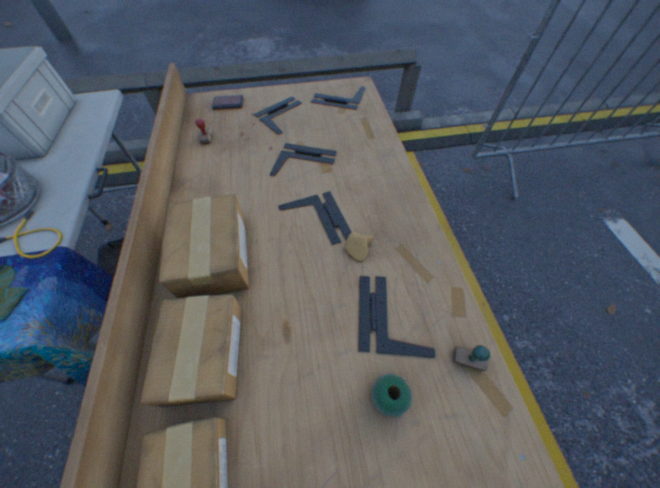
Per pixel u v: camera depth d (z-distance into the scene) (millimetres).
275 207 808
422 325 624
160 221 758
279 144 954
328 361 586
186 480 439
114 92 1320
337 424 527
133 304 592
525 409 537
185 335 537
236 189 847
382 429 522
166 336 537
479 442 510
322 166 895
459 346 599
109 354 503
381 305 646
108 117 1219
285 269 702
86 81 1853
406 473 488
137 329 594
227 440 516
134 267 614
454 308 643
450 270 695
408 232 757
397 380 510
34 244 871
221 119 1032
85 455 425
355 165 896
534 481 481
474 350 533
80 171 1041
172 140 914
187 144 960
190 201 690
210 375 500
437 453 502
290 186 851
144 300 634
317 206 804
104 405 475
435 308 644
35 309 757
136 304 602
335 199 821
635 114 2343
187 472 444
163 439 468
